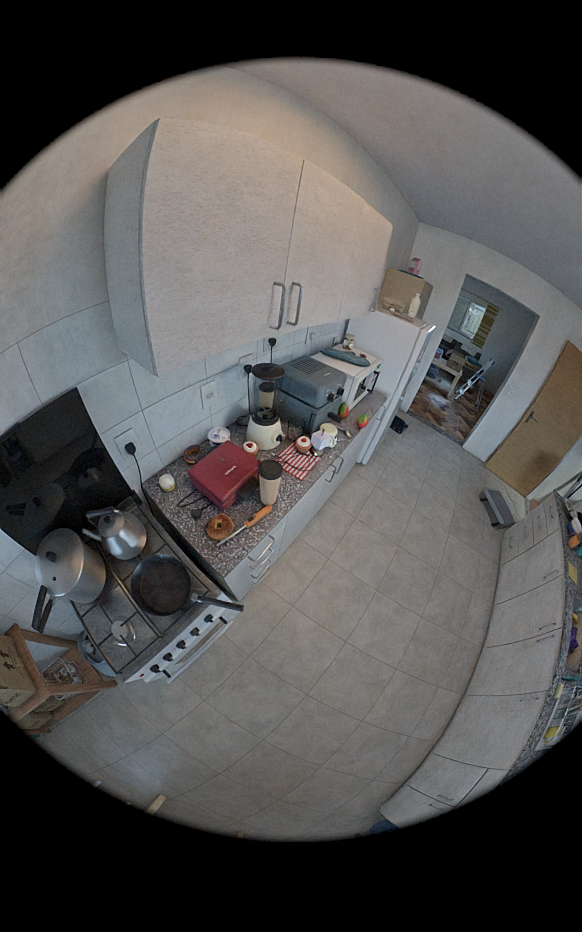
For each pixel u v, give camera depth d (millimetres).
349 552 1674
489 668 777
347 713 817
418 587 1494
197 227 278
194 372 827
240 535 793
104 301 408
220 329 485
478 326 4198
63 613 614
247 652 1084
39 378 346
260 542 876
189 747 489
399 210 1199
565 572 701
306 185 348
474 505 2144
